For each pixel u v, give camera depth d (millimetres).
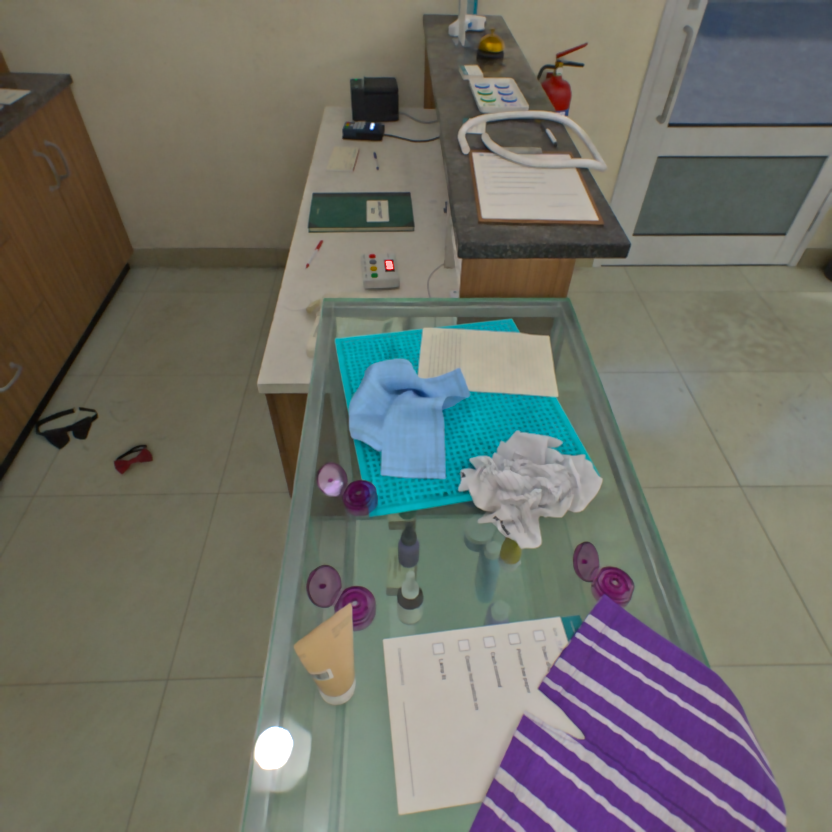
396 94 2173
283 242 2811
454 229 1025
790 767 1381
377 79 2221
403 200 1731
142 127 2414
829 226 2849
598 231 999
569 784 490
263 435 2091
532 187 1108
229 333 2508
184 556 1738
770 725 1444
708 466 2032
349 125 2105
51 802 1302
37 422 2087
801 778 1366
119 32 2172
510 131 1325
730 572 1740
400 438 748
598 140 2509
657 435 2132
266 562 1729
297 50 2229
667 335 2564
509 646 575
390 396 812
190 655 1532
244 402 2209
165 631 1576
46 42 2190
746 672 1533
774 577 1732
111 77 2278
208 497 1892
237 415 2159
